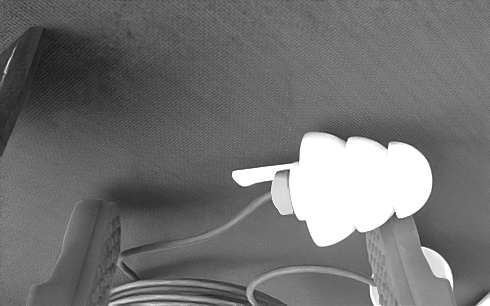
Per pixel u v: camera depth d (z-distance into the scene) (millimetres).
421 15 148
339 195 152
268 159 174
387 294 158
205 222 189
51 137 144
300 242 211
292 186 156
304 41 145
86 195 164
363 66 156
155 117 150
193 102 149
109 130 148
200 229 191
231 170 173
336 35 146
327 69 154
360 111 169
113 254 152
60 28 122
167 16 128
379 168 155
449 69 165
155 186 169
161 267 202
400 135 181
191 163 166
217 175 173
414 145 186
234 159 170
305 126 167
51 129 142
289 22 139
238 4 132
